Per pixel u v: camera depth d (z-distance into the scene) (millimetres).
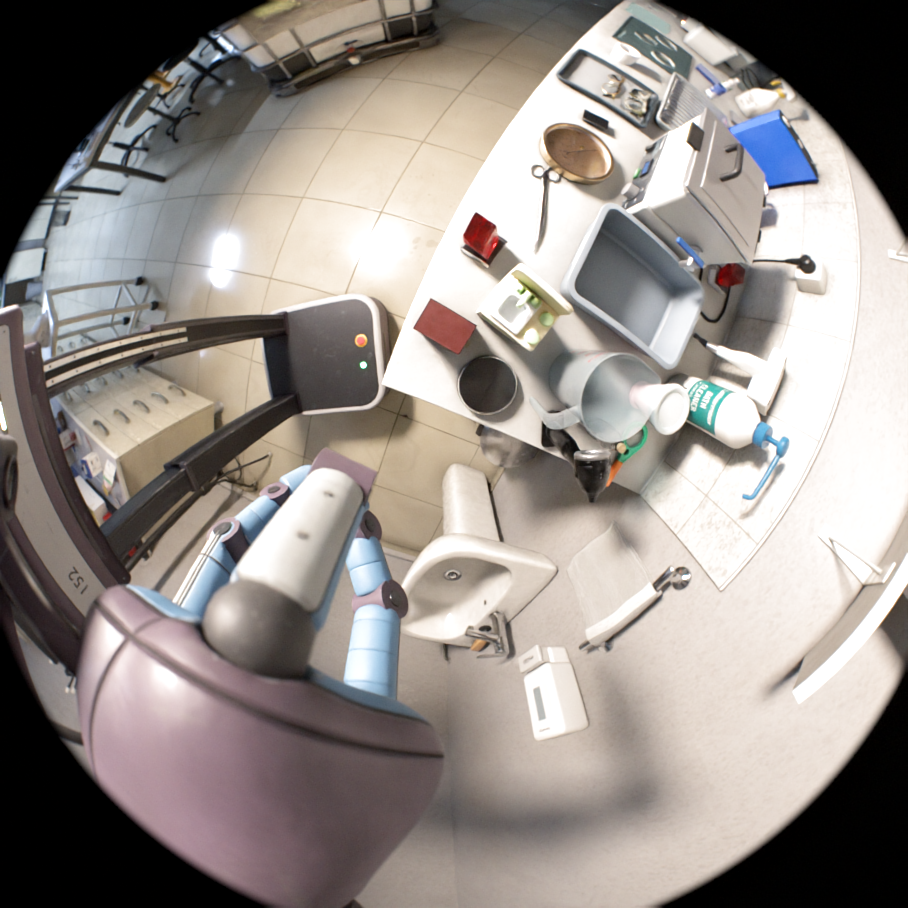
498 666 786
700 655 266
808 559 158
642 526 529
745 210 129
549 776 338
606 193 283
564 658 534
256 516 96
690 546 384
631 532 554
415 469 1502
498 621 779
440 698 960
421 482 1542
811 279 137
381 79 447
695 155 109
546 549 852
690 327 325
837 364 133
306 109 486
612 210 254
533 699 465
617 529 508
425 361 415
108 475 466
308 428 1359
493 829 284
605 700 381
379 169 785
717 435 327
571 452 372
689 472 441
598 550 532
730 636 234
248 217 786
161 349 339
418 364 417
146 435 679
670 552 432
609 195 284
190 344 431
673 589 388
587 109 187
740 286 332
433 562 685
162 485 372
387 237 965
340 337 940
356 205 869
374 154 736
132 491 611
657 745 215
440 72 451
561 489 903
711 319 377
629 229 277
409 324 388
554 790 294
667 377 436
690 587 355
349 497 62
